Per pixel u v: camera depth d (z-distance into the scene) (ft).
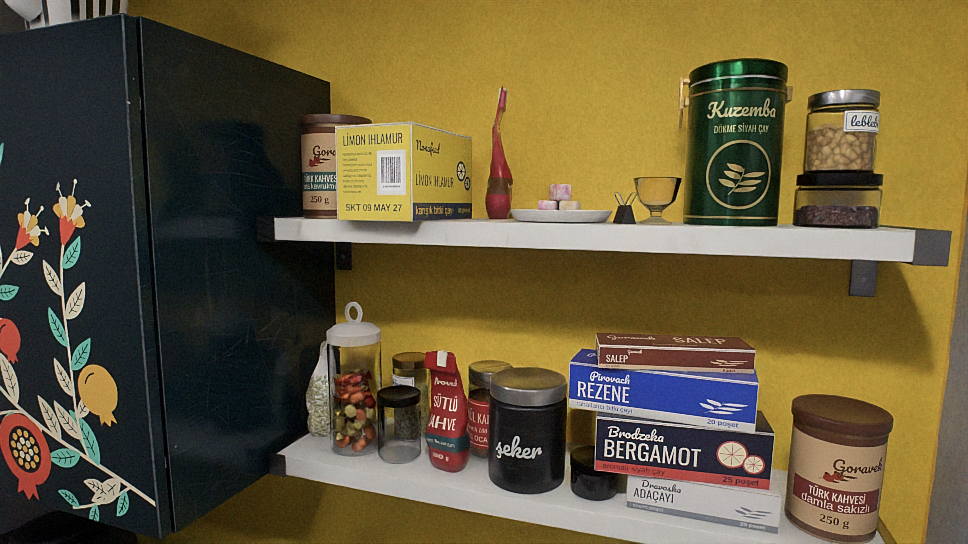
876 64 2.177
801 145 2.298
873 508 1.896
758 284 2.415
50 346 2.134
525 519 2.222
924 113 2.144
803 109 2.280
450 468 2.425
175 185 2.060
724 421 1.987
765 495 1.974
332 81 2.959
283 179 2.642
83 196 1.977
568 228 2.028
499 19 2.637
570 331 2.709
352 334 2.544
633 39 2.458
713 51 2.361
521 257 2.743
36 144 2.027
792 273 2.366
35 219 2.076
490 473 2.358
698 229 1.887
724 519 2.034
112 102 1.879
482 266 2.814
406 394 2.543
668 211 2.499
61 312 2.089
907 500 2.324
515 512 2.233
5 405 2.277
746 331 2.453
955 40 2.081
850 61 2.205
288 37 3.013
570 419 2.763
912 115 2.158
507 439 2.246
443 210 2.343
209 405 2.268
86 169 1.956
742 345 2.075
